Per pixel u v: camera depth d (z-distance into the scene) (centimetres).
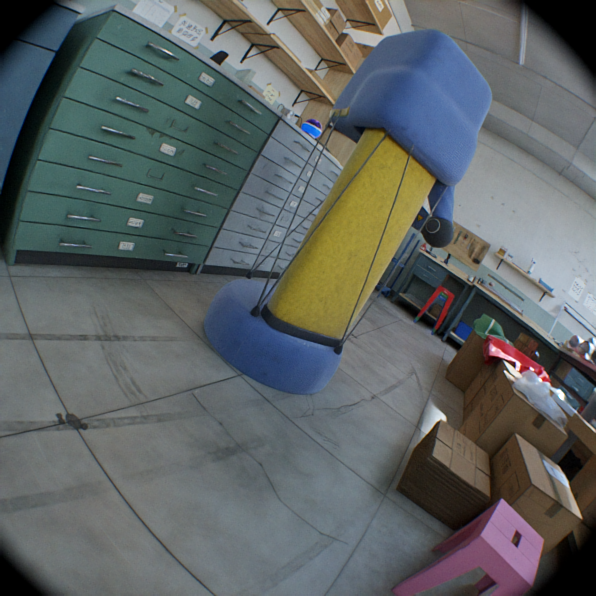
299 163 176.7
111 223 110.4
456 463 87.9
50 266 100.3
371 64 96.7
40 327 73.7
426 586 48.5
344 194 97.5
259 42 162.1
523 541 47.2
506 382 123.3
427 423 148.1
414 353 257.7
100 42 64.2
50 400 57.6
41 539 31.6
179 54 87.1
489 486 82.5
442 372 251.1
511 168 394.7
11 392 51.6
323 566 55.2
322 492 77.6
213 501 60.2
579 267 350.0
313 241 102.8
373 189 97.2
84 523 39.7
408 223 109.0
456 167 96.6
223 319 114.8
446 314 408.6
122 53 72.3
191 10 124.4
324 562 56.4
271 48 162.0
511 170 395.1
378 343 229.3
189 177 127.2
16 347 62.2
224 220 160.5
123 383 76.9
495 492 81.6
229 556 49.3
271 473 76.2
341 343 117.9
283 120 147.1
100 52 66.6
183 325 119.1
